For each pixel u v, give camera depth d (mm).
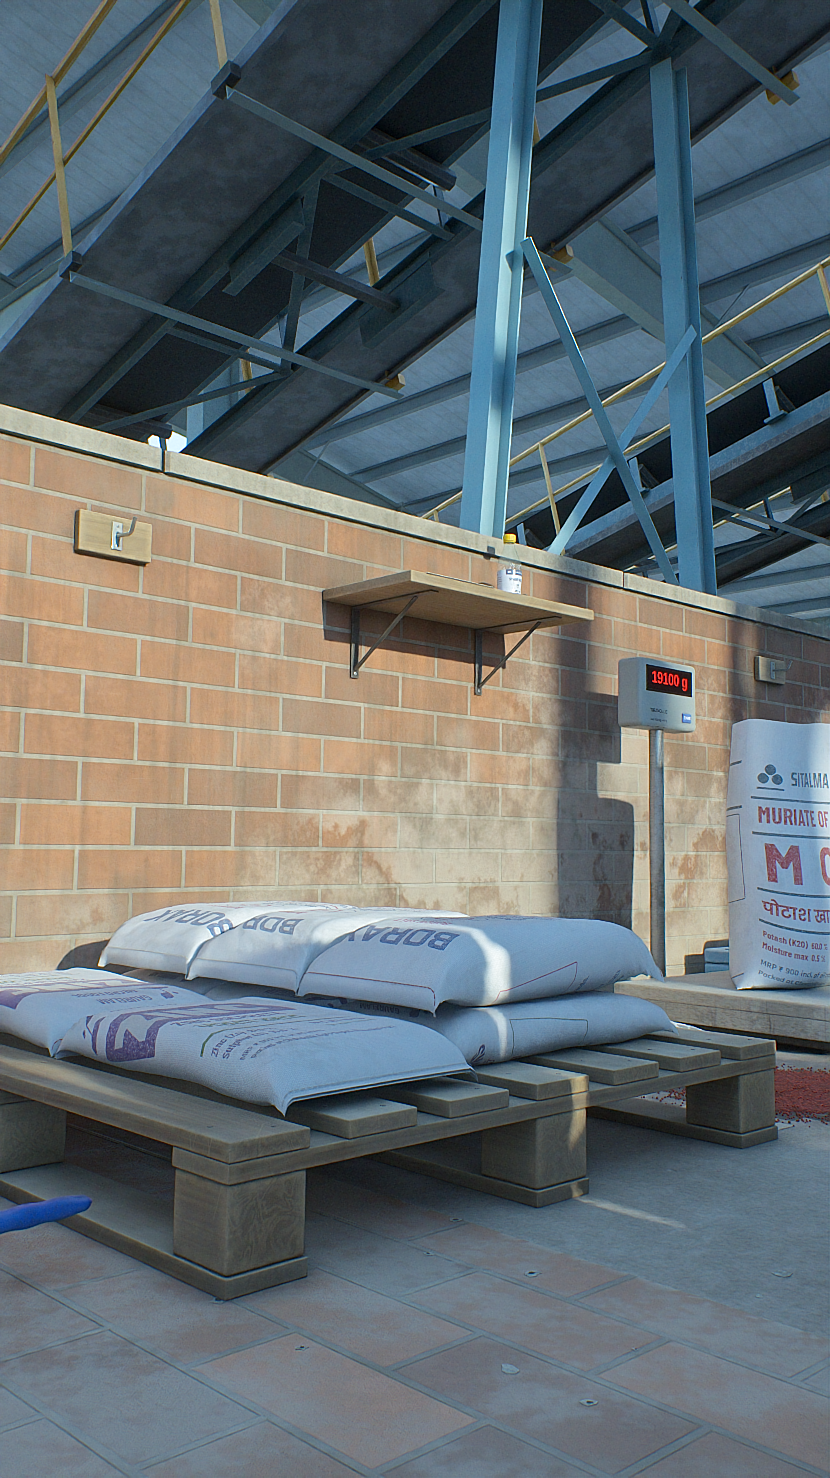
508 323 4378
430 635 3056
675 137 5194
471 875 3106
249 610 2677
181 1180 1239
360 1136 1296
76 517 2394
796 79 5409
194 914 2103
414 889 2967
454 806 3079
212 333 6985
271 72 5008
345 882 2818
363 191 5601
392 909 2088
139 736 2470
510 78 4423
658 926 3250
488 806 3165
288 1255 1225
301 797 2745
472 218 5781
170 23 5323
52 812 2331
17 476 2325
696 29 4939
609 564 10359
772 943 2856
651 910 3265
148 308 6029
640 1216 1454
